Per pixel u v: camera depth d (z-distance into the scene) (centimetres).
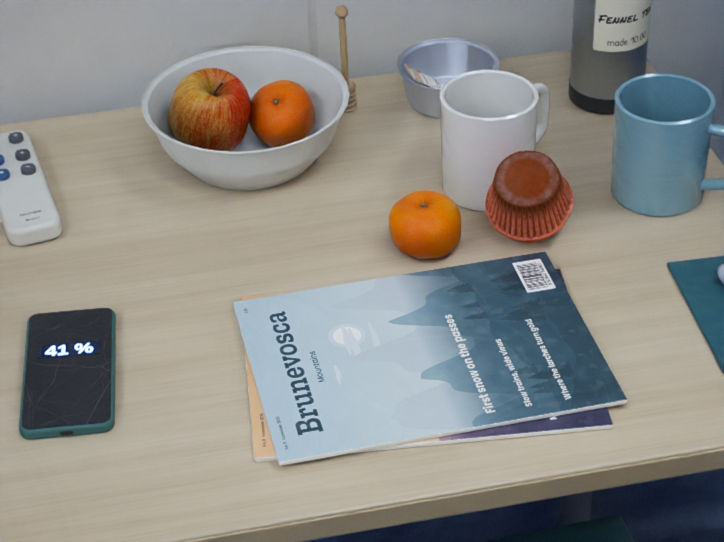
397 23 172.8
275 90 159.0
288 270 145.9
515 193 143.5
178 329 139.8
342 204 153.7
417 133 163.0
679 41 181.3
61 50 166.6
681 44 181.6
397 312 139.4
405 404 130.2
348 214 152.4
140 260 147.7
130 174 158.6
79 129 165.3
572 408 129.3
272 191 155.7
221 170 151.7
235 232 150.7
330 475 125.4
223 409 131.7
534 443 127.6
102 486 125.1
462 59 169.9
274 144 159.6
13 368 136.3
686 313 139.7
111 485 125.2
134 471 126.3
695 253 146.3
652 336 137.4
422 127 163.9
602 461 125.9
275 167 151.9
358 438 127.3
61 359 135.5
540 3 175.0
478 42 176.1
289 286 144.1
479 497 124.4
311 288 143.8
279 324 138.5
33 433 129.0
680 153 146.7
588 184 155.2
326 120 160.7
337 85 159.1
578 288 142.8
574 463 125.8
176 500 123.8
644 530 222.3
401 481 124.7
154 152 161.6
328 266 146.2
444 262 146.2
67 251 149.0
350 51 173.5
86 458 127.6
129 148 162.3
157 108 159.0
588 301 141.3
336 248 148.3
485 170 149.3
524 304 139.8
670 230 149.1
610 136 161.7
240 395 132.9
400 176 157.1
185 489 124.7
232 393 133.2
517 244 148.1
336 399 130.9
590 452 126.7
